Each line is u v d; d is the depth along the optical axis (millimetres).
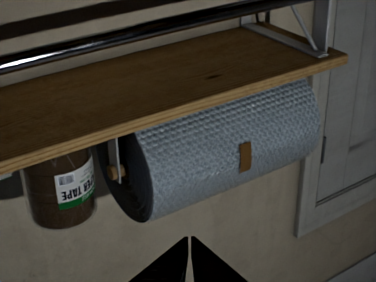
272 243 1548
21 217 1070
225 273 213
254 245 1507
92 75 972
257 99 1008
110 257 1238
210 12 869
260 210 1460
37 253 1124
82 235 1169
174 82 938
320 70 1008
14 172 1023
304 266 1688
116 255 1245
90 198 896
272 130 1011
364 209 1749
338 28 1349
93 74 975
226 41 1099
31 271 1134
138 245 1270
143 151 893
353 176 1640
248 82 932
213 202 1349
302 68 981
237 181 1029
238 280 207
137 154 913
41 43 953
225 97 907
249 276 1552
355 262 1856
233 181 1017
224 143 961
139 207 980
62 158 822
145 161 903
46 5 931
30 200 874
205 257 227
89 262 1210
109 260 1239
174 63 1009
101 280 1250
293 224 1567
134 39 812
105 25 1006
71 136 790
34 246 1113
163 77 957
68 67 999
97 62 1022
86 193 870
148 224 1261
